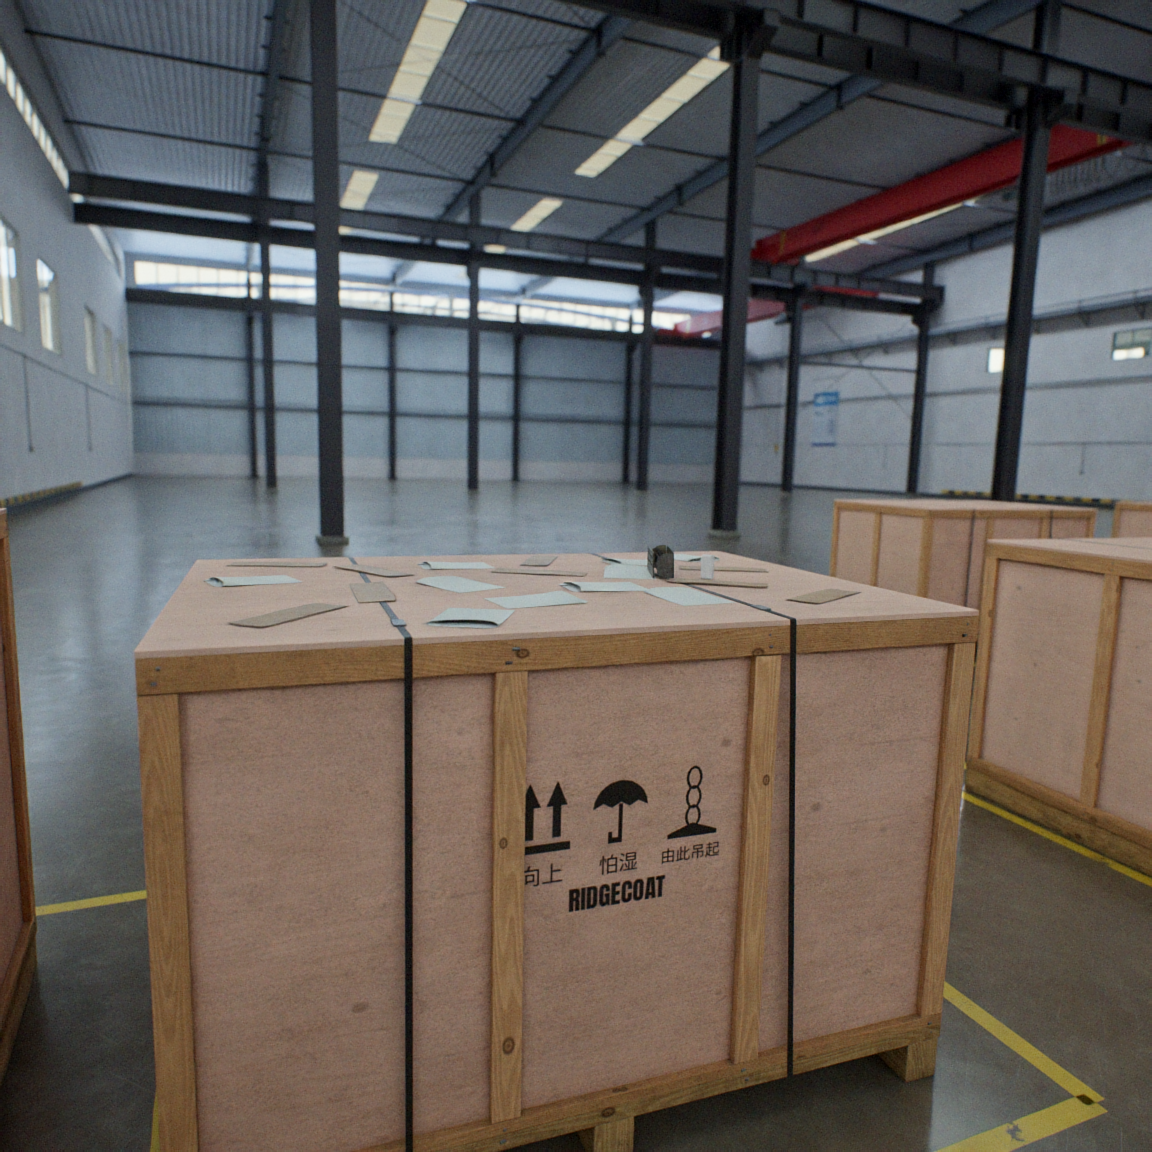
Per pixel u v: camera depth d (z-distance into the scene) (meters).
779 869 1.849
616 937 1.734
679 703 1.706
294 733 1.459
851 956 1.954
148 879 1.393
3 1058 1.979
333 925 1.530
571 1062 1.740
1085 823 3.349
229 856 1.451
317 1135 1.576
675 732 1.712
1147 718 3.120
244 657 1.393
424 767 1.545
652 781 1.710
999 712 3.746
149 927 1.404
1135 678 3.158
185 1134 1.473
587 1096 1.754
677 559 2.717
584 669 1.625
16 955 2.191
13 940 2.216
